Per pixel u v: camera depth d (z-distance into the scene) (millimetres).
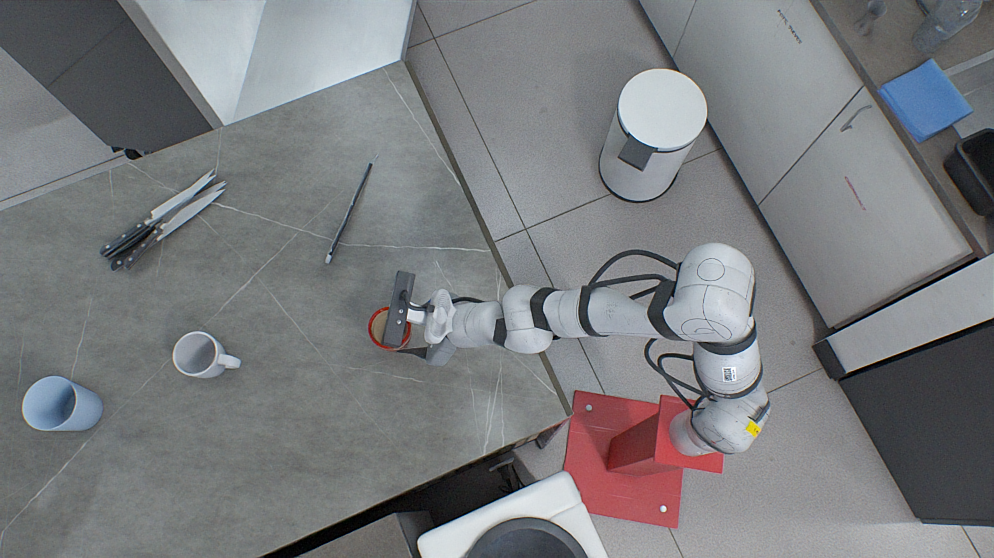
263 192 1632
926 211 1744
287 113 1687
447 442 1480
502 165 2645
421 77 2745
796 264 2403
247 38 2278
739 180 2630
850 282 2155
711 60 2400
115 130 2355
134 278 1576
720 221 2586
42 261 1586
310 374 1519
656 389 2420
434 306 1246
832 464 2354
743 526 2301
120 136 2394
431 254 1592
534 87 2734
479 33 2799
